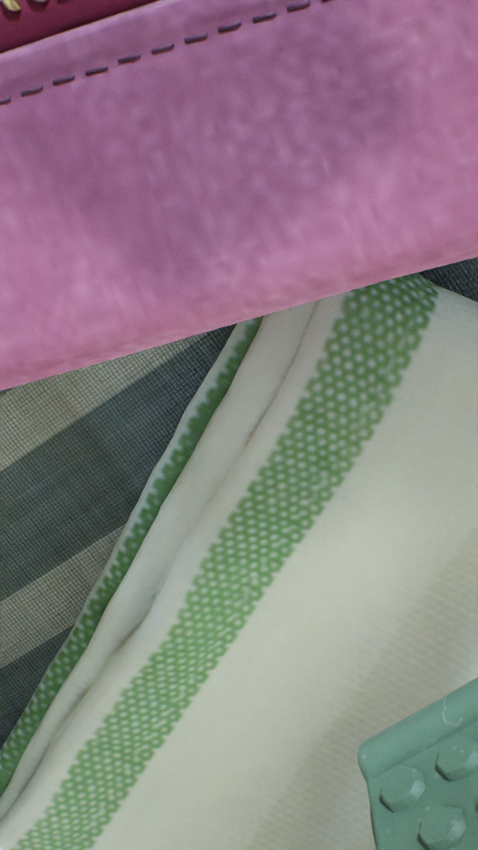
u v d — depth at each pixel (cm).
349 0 12.4
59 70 12.9
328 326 24.4
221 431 25.0
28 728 29.7
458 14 12.3
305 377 24.4
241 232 13.2
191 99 12.8
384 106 12.7
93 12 12.8
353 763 28.4
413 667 27.6
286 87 12.7
